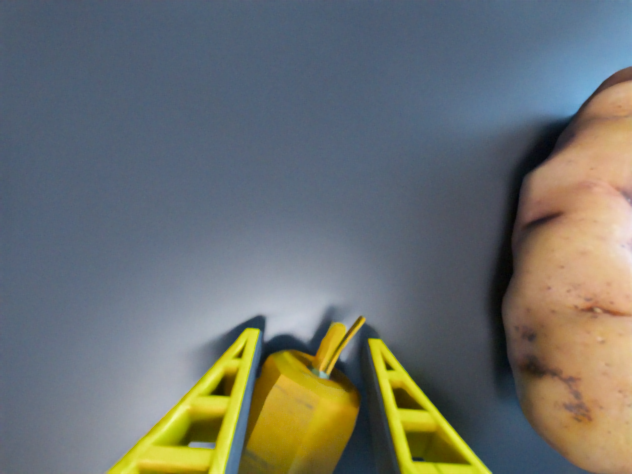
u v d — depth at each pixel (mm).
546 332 89
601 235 88
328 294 115
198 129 118
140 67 120
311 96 123
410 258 118
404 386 85
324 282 115
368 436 110
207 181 116
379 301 116
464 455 67
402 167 122
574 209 94
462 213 122
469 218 122
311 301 114
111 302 109
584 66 133
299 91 123
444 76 128
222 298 112
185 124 118
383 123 124
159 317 110
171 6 123
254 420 83
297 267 115
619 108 98
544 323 90
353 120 123
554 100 130
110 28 121
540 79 131
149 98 119
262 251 115
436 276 118
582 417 82
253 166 118
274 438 80
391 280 117
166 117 118
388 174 121
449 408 113
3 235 109
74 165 114
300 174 119
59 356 106
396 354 114
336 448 82
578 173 96
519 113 128
